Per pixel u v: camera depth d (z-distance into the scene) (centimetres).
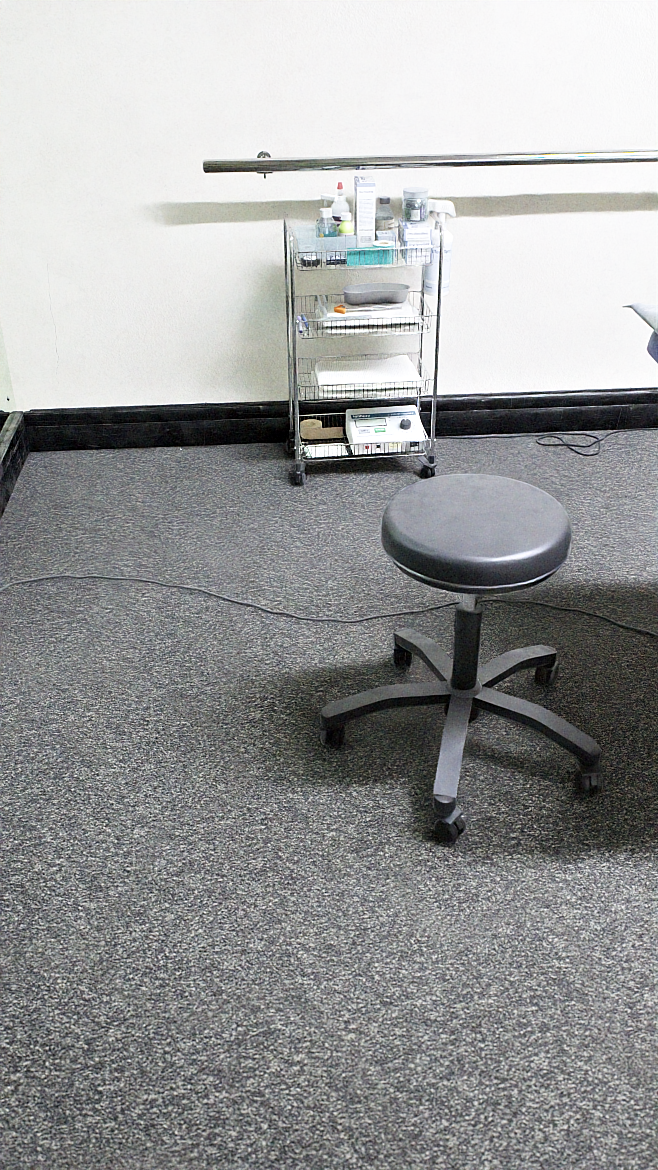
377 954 171.0
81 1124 147.2
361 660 239.6
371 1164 142.0
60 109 286.1
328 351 328.2
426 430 341.8
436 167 286.4
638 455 330.2
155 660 240.4
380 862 187.8
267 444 340.3
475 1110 148.3
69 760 211.8
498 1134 145.4
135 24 276.3
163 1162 142.6
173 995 164.9
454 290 320.5
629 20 283.7
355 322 291.7
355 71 285.9
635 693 228.2
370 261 281.6
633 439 340.5
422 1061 154.8
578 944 172.3
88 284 312.0
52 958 171.0
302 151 296.0
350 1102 149.5
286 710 224.6
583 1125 146.3
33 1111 148.9
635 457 329.0
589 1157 142.5
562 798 201.1
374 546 283.6
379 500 306.2
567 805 199.5
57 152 291.9
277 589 265.7
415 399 336.6
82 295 313.7
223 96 287.1
